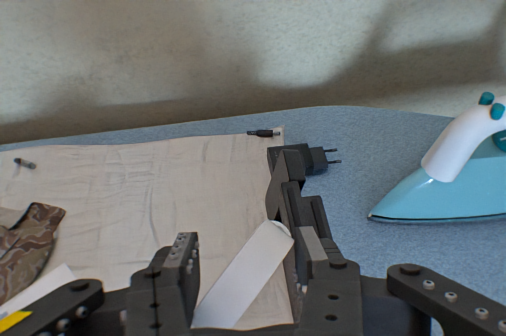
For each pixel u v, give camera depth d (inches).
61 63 23.13
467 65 27.82
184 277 5.40
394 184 21.54
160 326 3.62
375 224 20.12
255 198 21.08
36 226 20.15
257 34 23.73
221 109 27.12
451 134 17.33
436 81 28.39
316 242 5.98
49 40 22.08
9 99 24.19
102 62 23.47
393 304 4.73
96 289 4.78
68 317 4.35
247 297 5.72
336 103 28.34
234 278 5.76
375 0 23.42
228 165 22.40
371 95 28.34
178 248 5.88
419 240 19.59
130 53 23.34
